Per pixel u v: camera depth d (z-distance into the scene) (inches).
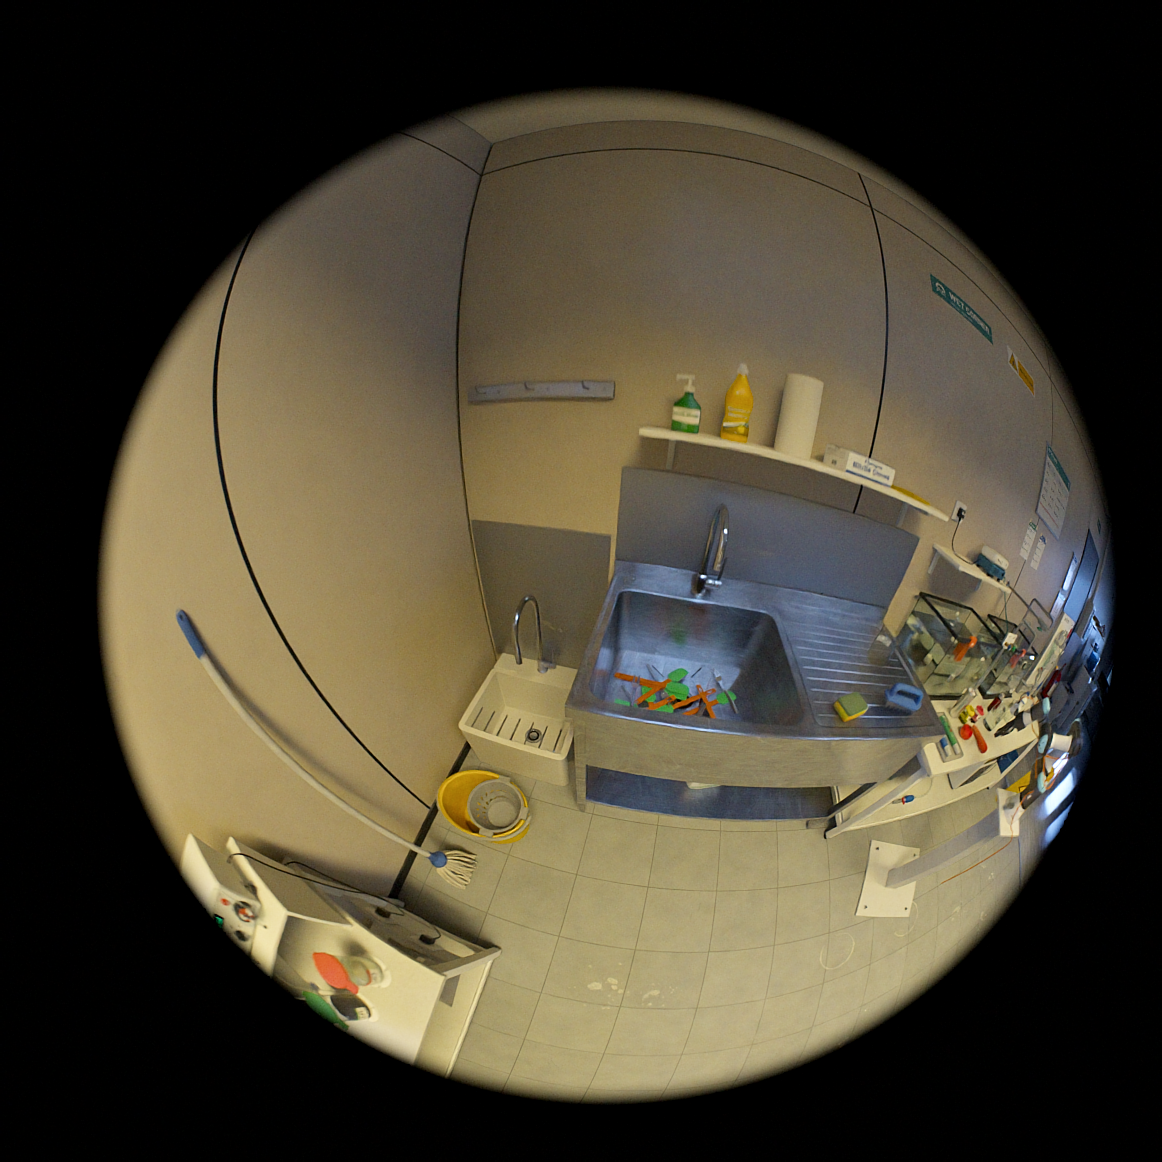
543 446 37.87
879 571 35.91
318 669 21.82
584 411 34.42
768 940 23.79
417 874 31.50
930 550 31.48
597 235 20.22
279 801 13.73
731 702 39.91
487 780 40.12
